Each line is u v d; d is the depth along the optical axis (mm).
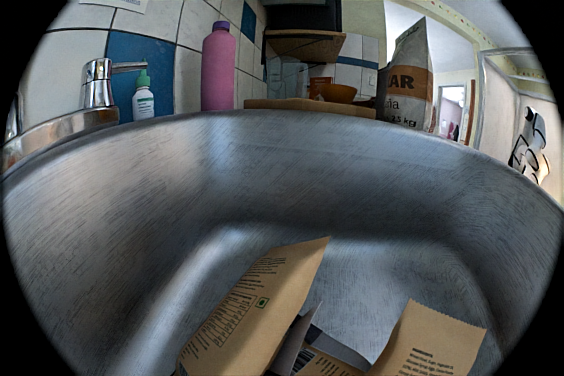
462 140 1855
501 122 523
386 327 106
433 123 2687
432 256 166
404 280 153
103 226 67
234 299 103
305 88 864
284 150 173
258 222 209
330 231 200
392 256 184
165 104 235
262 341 64
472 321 59
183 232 154
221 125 159
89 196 57
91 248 55
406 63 201
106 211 71
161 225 125
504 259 57
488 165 99
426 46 158
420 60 180
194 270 155
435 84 2380
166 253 129
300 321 94
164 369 55
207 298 136
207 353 59
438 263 154
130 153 90
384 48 853
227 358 53
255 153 176
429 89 199
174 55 215
